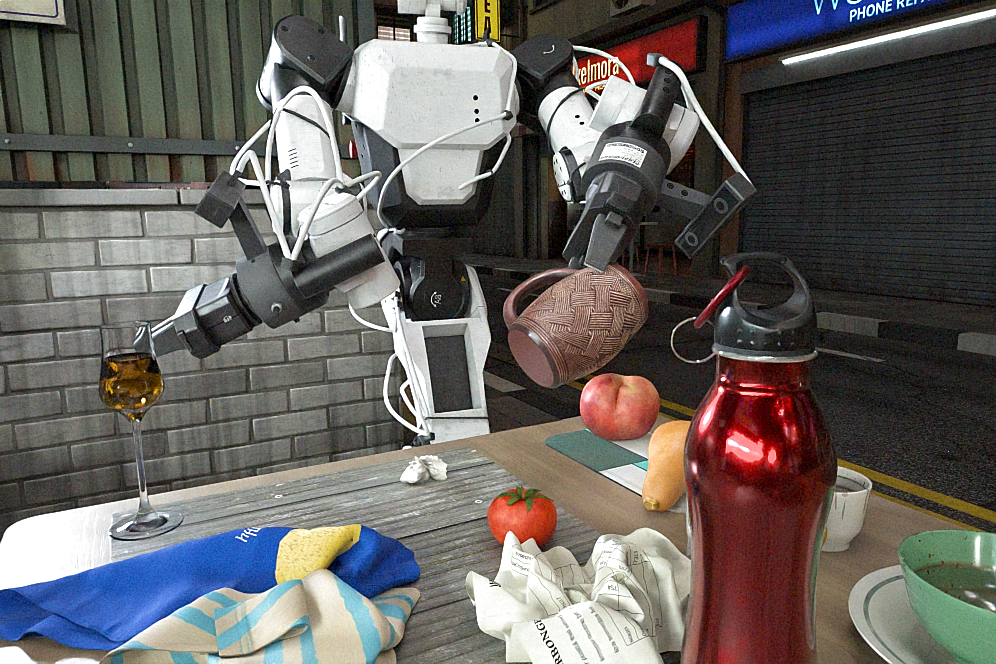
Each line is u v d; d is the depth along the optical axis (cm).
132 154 187.3
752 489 31.7
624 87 80.7
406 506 66.4
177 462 192.4
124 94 183.4
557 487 70.7
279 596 46.3
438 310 125.6
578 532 60.5
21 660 44.2
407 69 107.6
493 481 72.2
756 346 31.9
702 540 34.5
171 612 46.2
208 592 47.9
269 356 200.3
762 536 32.2
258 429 201.6
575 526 61.6
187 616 44.6
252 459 202.1
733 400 32.8
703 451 33.4
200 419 193.7
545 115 118.1
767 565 32.5
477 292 126.6
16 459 174.3
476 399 120.7
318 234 76.3
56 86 178.0
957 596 46.0
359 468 76.4
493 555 56.6
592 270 68.1
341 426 213.9
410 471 71.9
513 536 50.1
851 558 55.6
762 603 33.0
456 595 50.8
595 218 70.8
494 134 115.4
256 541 51.7
